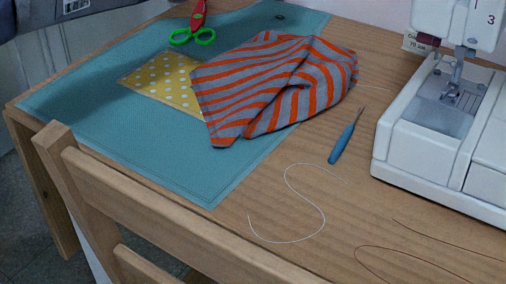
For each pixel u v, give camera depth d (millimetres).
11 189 1636
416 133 456
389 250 448
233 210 492
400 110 486
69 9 450
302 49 674
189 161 548
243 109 593
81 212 515
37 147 460
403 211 486
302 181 522
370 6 799
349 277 427
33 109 633
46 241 1457
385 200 498
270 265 356
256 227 474
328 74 627
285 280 348
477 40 409
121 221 476
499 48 706
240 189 514
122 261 581
